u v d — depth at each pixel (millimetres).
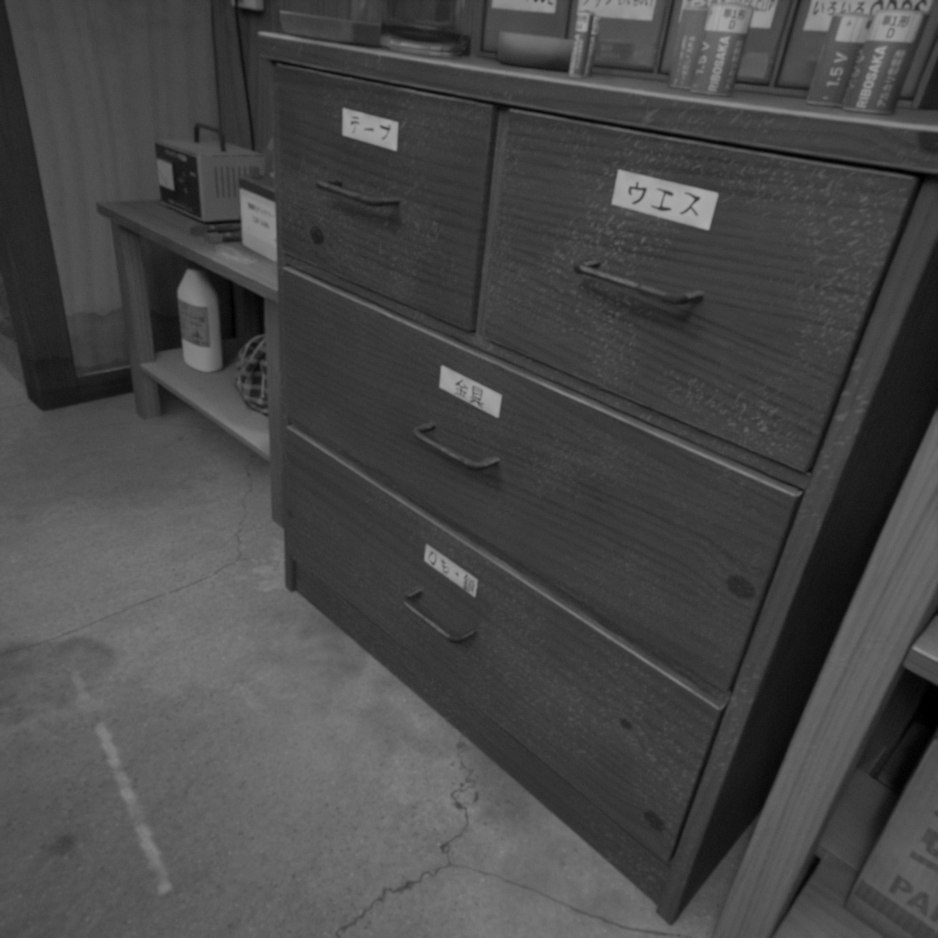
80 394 1775
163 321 1843
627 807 834
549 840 924
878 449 626
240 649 1148
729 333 596
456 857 893
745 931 758
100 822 891
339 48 802
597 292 670
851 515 658
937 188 484
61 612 1181
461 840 912
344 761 992
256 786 948
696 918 862
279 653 1148
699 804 768
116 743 984
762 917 738
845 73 603
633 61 885
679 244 604
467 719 1028
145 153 1666
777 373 579
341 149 854
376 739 1027
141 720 1019
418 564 980
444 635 921
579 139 640
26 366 1711
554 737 888
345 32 823
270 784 952
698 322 612
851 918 766
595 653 801
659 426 674
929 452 517
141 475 1543
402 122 777
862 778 917
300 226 949
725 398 614
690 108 563
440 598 968
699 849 791
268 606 1238
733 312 589
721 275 588
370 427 968
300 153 907
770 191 546
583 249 668
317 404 1039
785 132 523
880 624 574
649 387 661
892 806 888
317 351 1002
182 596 1239
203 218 1473
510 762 987
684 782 765
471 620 935
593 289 672
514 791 978
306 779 963
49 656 1102
